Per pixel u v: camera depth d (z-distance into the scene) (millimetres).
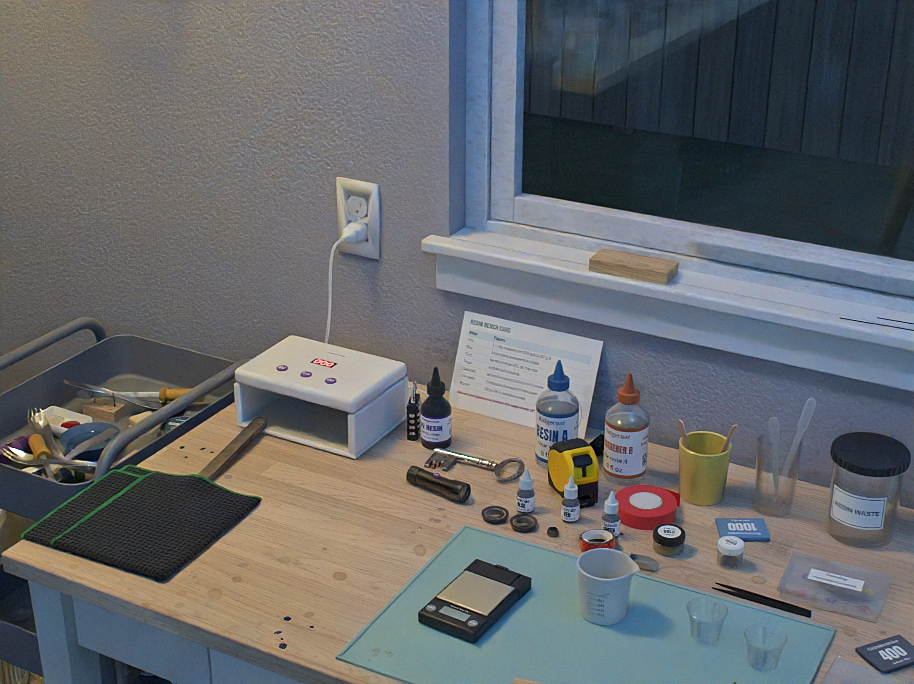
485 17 1916
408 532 1757
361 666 1515
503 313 2023
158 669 1706
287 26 2025
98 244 2374
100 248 2376
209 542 1726
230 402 2175
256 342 2280
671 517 1769
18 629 2095
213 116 2152
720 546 1678
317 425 1992
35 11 2252
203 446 1955
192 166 2210
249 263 2225
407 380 2001
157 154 2236
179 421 2197
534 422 2003
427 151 1986
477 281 2009
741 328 1834
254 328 2271
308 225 2139
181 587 1650
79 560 1701
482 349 2040
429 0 1897
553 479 1838
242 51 2081
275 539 1743
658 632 1570
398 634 1566
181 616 1599
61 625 1742
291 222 2153
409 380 2153
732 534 1742
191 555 1697
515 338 2017
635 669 1511
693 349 1894
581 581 1571
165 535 1732
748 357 1859
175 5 2110
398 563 1695
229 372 2127
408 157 2006
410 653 1535
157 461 1917
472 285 2016
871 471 1678
